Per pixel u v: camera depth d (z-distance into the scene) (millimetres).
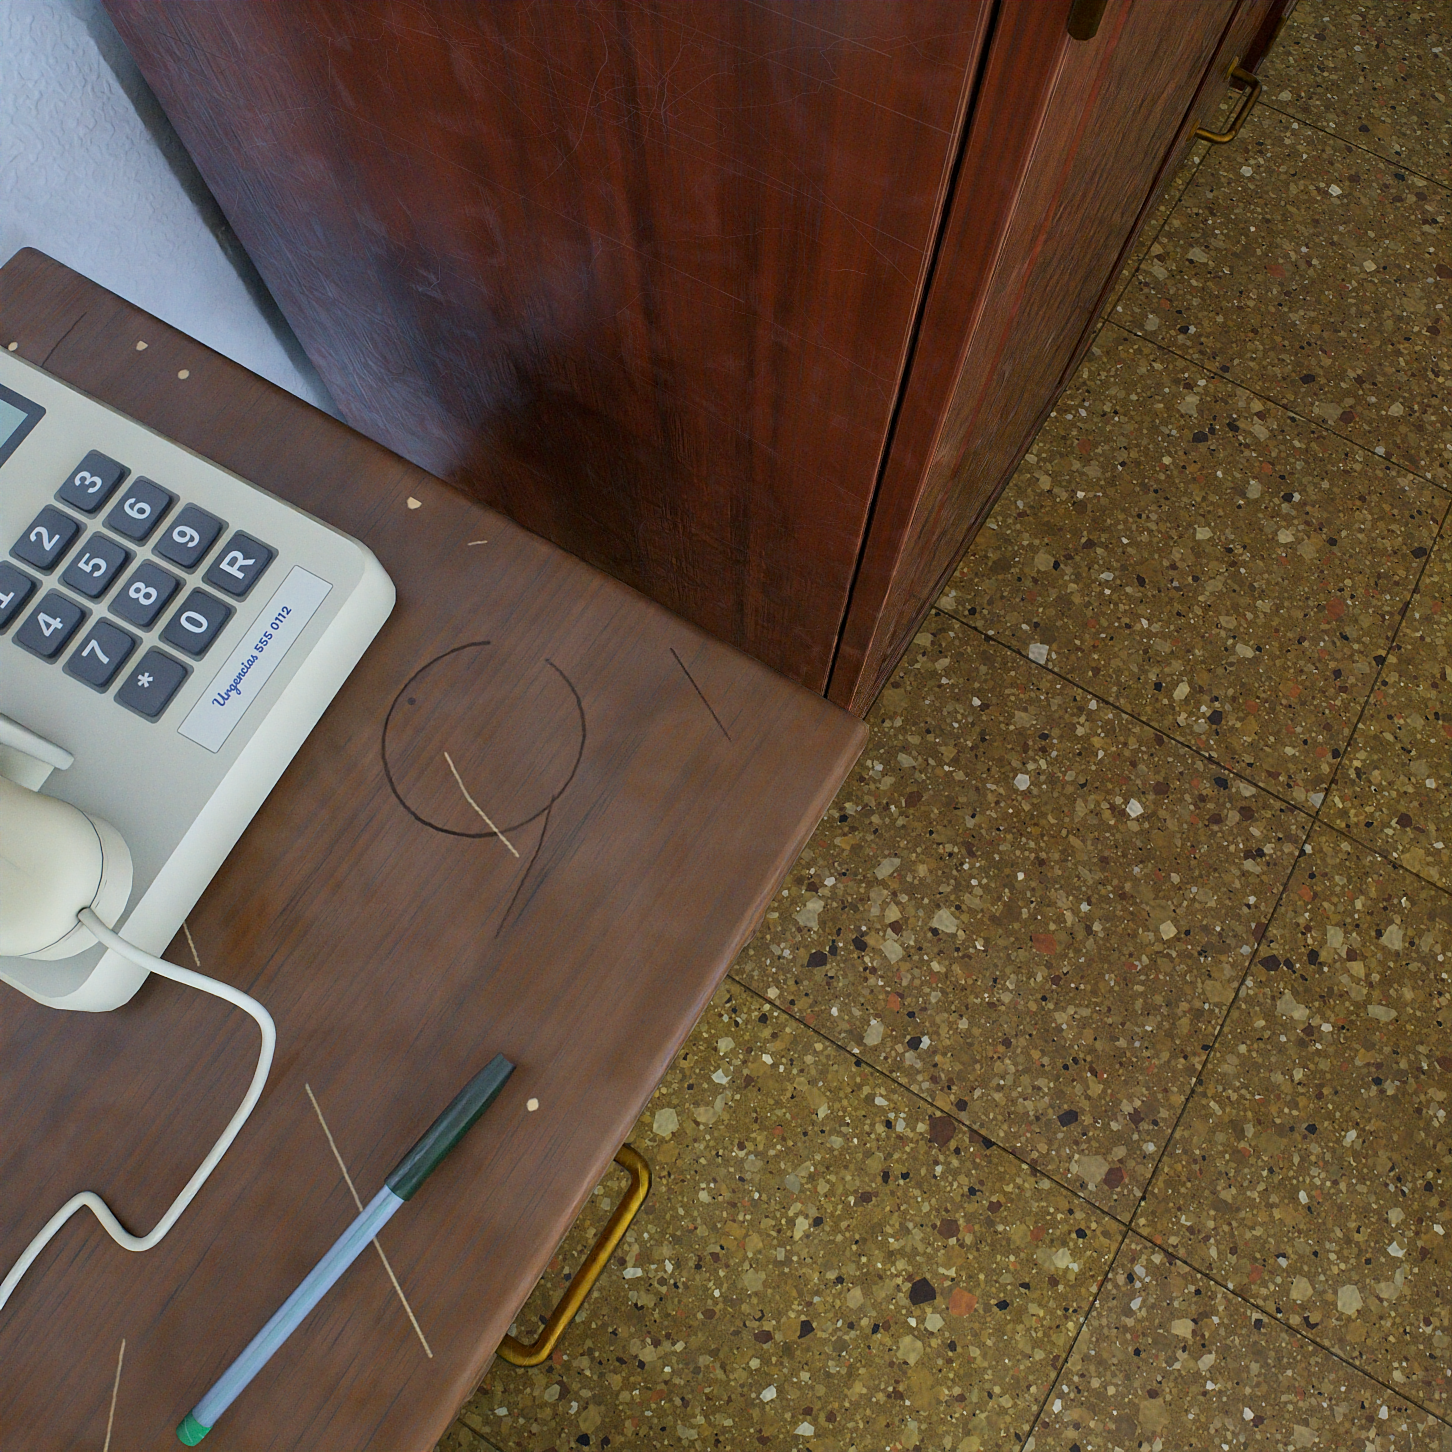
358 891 356
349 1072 337
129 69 499
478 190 407
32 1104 334
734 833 362
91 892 281
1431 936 890
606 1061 338
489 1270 319
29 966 316
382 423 705
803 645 625
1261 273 1115
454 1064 338
